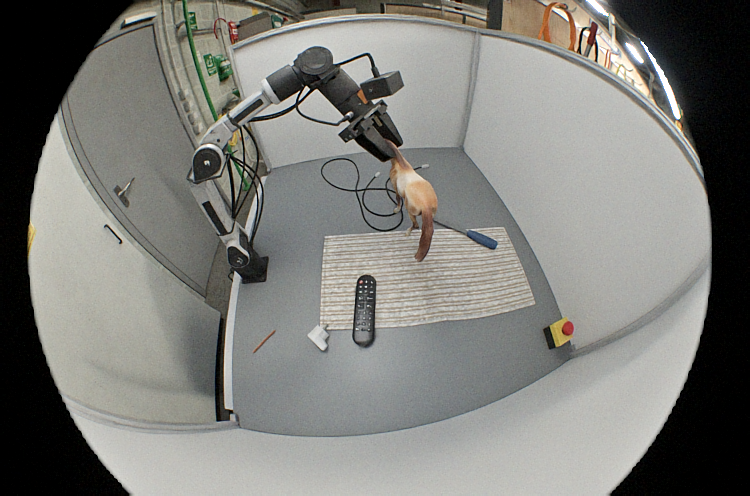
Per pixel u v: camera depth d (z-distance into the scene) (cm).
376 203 75.7
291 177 88.6
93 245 28.6
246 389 41.6
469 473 11.3
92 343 19.5
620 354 15.3
